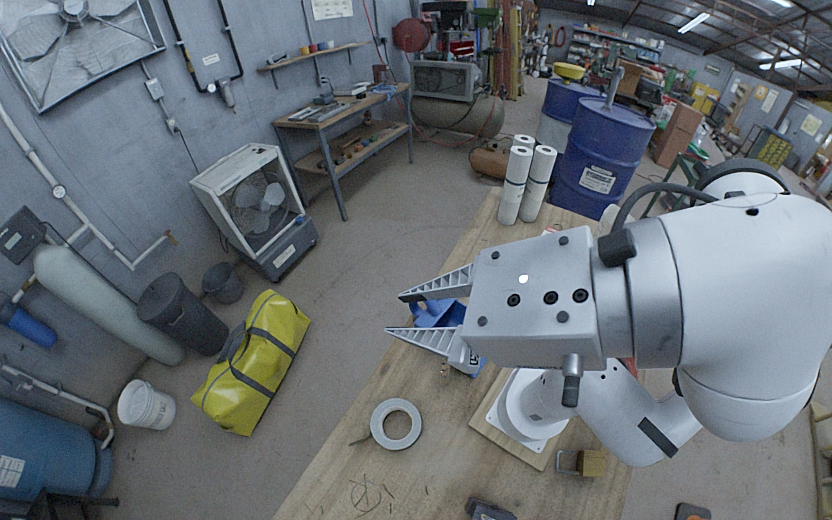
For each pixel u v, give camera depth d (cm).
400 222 215.1
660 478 82.3
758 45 289.1
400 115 316.5
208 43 104.6
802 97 318.1
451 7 233.1
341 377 134.8
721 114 465.5
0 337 44.1
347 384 132.2
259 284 179.9
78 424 86.5
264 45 136.0
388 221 216.7
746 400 5.6
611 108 135.3
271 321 126.4
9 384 43.0
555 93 179.2
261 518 85.4
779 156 272.4
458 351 15.9
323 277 181.3
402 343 57.3
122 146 89.6
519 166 64.4
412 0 227.9
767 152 290.4
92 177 80.2
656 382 115.3
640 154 133.0
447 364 39.1
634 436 18.8
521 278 13.9
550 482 36.5
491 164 234.6
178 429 109.3
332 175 184.3
